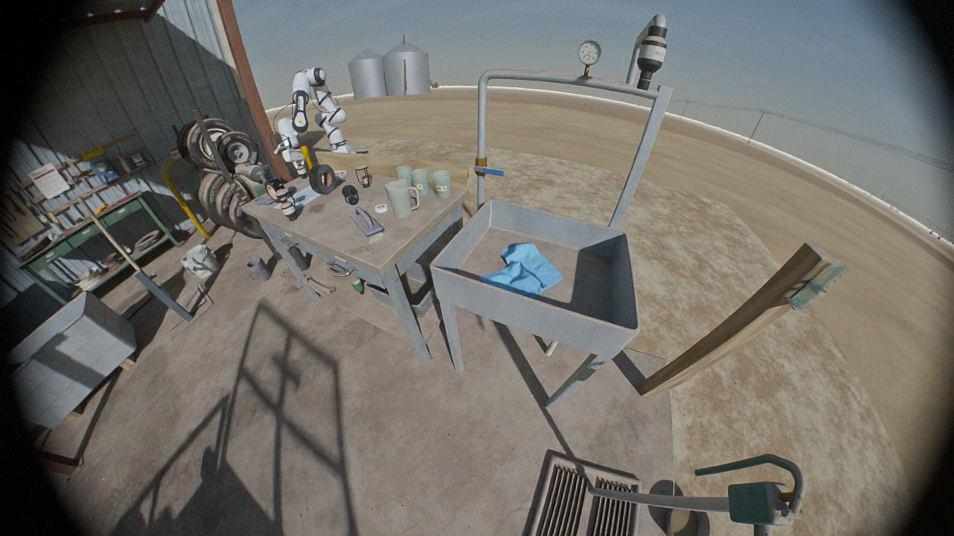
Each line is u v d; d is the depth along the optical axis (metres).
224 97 2.247
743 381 1.115
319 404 1.033
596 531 0.664
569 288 0.796
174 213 2.102
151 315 1.219
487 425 1.043
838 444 0.641
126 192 1.445
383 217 0.851
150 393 0.789
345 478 0.789
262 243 2.114
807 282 0.412
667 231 2.563
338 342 1.339
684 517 0.638
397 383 1.182
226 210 1.689
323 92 1.223
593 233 0.891
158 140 1.647
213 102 2.134
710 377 1.172
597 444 0.957
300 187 1.115
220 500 0.561
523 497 0.793
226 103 2.310
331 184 1.036
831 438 0.684
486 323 1.524
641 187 3.687
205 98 2.010
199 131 1.262
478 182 0.967
